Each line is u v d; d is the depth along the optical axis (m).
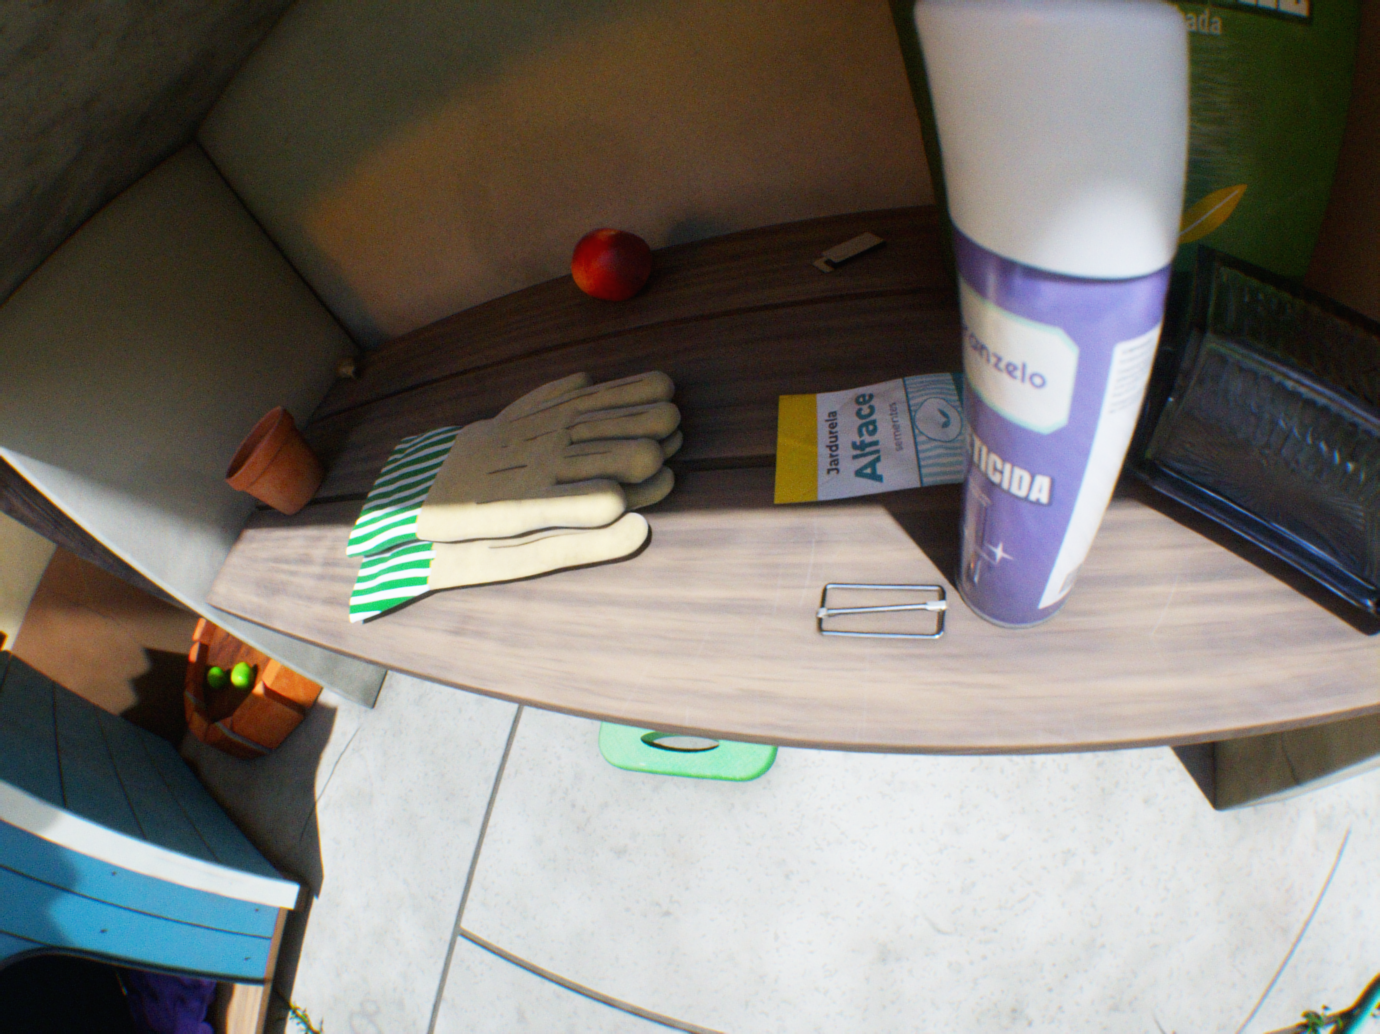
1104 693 0.162
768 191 0.454
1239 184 0.137
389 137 0.445
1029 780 0.404
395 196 0.515
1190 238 0.175
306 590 0.410
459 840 0.579
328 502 0.505
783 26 0.312
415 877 0.563
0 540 0.548
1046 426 0.111
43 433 0.307
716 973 0.402
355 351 0.745
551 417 0.338
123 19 0.113
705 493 0.299
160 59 0.191
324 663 0.686
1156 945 0.249
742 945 0.413
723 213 0.486
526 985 0.441
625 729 0.570
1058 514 0.133
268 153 0.454
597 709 0.247
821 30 0.307
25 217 0.181
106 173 0.270
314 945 0.528
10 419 0.264
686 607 0.262
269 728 0.764
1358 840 0.168
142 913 0.319
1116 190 0.060
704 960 0.414
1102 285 0.077
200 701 0.858
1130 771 0.359
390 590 0.332
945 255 0.307
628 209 0.502
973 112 0.068
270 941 0.476
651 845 0.508
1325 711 0.102
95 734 0.541
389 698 0.762
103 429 0.383
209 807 0.634
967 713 0.184
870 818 0.448
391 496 0.367
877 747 0.197
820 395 0.307
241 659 0.891
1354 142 0.084
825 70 0.338
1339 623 0.113
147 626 0.921
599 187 0.484
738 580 0.260
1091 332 0.085
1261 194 0.133
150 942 0.311
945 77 0.068
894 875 0.406
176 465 0.482
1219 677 0.139
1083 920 0.301
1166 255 0.068
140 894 0.327
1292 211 0.128
